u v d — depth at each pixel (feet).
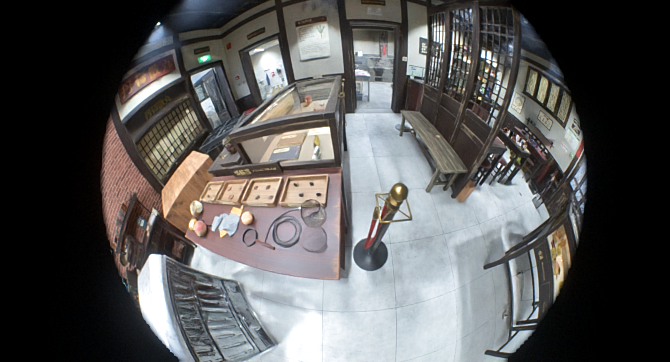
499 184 4.413
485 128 2.414
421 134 4.833
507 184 4.285
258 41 4.895
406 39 5.184
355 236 4.021
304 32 5.038
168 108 2.144
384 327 2.116
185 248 2.869
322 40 5.596
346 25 4.834
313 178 2.072
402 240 3.761
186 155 4.041
